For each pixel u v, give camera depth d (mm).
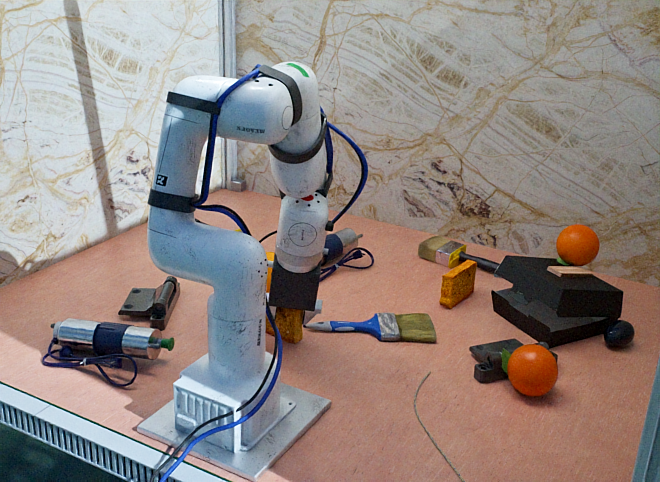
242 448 1070
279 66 1063
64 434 1139
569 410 1207
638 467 738
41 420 1151
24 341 1335
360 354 1333
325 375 1270
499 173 1708
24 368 1260
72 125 1575
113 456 1093
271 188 2029
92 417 1148
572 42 1546
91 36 1567
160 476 1060
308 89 1068
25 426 1177
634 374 1309
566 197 1653
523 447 1120
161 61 1761
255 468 1040
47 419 1145
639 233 1603
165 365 1281
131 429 1125
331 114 1869
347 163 1891
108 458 1101
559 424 1173
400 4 1694
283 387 1215
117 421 1141
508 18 1591
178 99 1034
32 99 1476
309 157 1119
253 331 1064
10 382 1223
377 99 1796
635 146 1551
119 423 1137
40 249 1575
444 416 1180
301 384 1244
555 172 1647
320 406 1173
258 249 1032
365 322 1404
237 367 1075
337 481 1039
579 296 1357
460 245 1702
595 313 1386
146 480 1079
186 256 1040
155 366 1277
